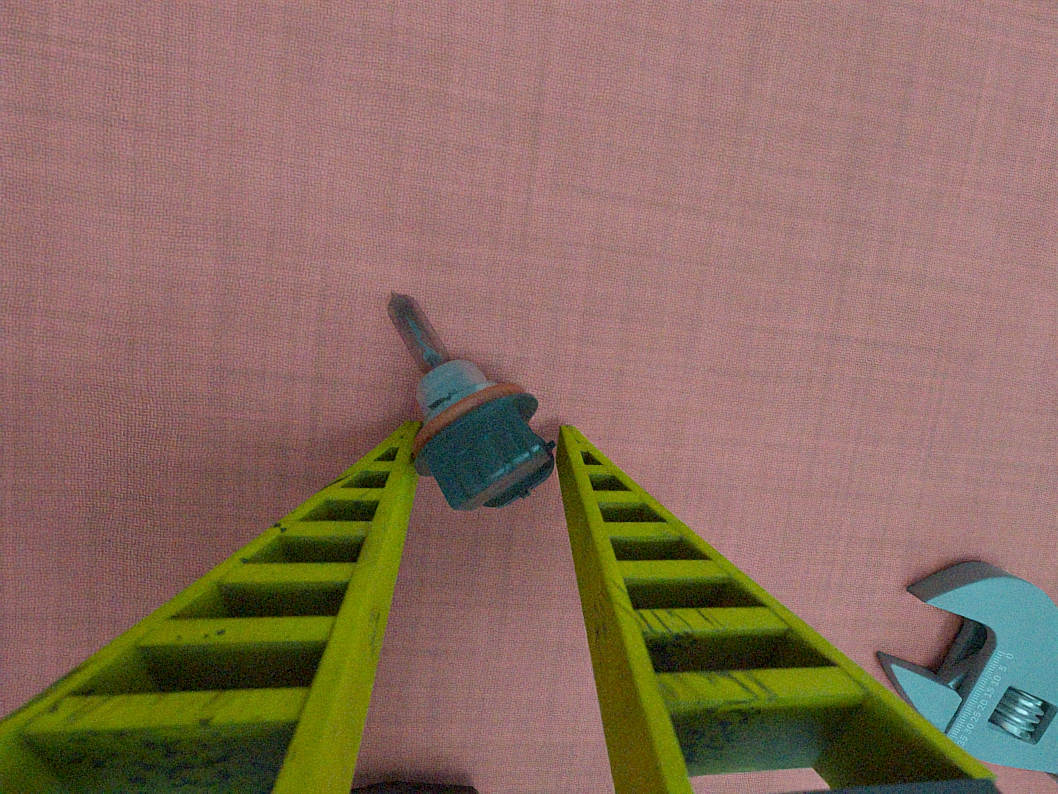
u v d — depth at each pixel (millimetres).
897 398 138
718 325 129
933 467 143
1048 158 135
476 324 121
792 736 62
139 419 114
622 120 120
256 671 60
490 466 91
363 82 112
